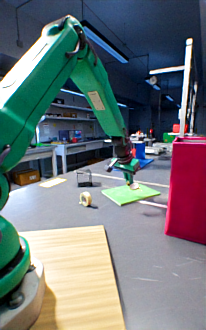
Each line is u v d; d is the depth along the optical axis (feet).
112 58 15.636
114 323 0.847
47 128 11.854
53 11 9.132
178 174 1.471
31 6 8.694
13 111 0.771
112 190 2.719
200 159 1.368
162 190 2.802
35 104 0.866
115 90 19.175
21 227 1.760
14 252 0.830
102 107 1.585
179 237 1.589
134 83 23.758
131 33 11.390
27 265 0.874
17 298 0.796
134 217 1.968
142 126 31.439
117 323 0.847
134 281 1.142
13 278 0.773
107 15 9.511
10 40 8.680
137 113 43.283
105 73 1.404
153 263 1.295
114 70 18.471
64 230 1.631
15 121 0.769
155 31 11.134
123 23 10.268
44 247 1.395
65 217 1.966
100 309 0.915
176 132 5.567
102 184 3.100
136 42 12.627
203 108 26.135
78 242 1.461
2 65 17.152
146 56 15.178
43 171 11.661
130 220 1.905
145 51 14.156
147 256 1.367
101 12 9.254
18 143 0.796
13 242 0.825
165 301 1.006
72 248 1.387
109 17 9.690
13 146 0.777
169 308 0.966
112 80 18.338
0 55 8.687
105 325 0.838
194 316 0.921
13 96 0.768
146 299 1.019
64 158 10.406
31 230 1.711
